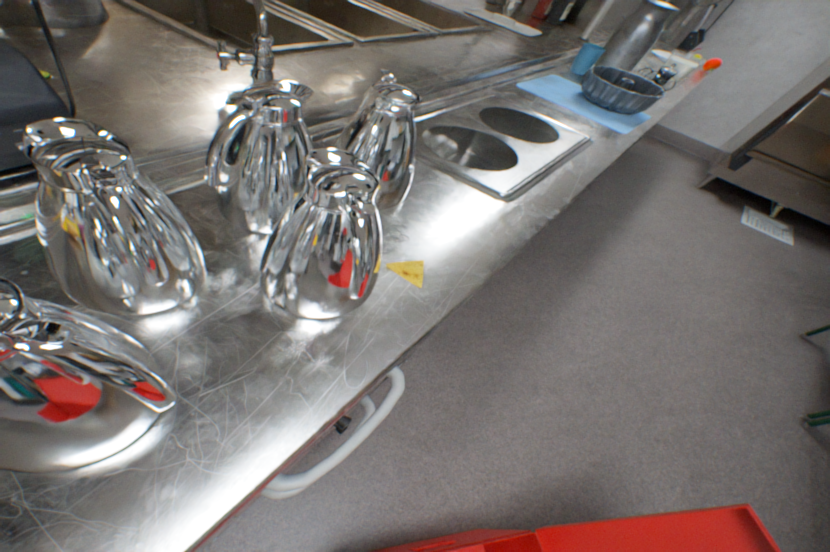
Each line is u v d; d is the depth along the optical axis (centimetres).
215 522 33.9
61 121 34.4
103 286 39.7
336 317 51.4
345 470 112.6
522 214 78.2
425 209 72.1
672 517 79.4
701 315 198.6
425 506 110.7
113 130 60.5
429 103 103.1
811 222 312.4
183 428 38.4
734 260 244.1
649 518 81.4
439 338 152.4
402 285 57.9
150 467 35.6
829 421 153.9
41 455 29.1
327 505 105.6
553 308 178.1
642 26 156.1
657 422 147.7
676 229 254.9
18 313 21.6
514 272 189.3
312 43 103.7
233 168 50.8
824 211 274.1
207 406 40.3
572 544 86.9
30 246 48.6
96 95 65.9
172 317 46.2
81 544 31.1
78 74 69.1
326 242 40.1
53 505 32.3
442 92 109.0
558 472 126.0
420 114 99.4
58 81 66.3
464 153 133.5
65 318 26.8
